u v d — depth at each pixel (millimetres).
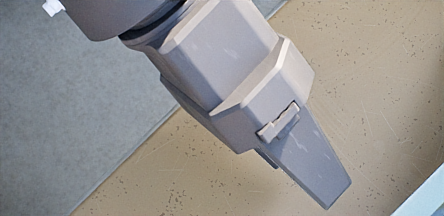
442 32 697
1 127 1448
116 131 1459
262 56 510
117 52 1511
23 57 1496
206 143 650
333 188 545
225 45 502
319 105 667
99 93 1481
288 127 519
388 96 673
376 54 686
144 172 638
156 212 628
